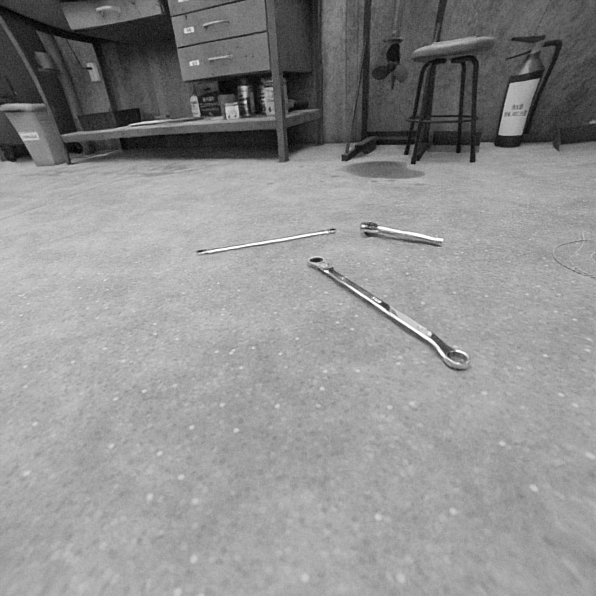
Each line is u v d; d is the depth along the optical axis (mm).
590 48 1626
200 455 363
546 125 1769
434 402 398
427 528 283
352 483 324
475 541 272
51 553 291
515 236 779
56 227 1138
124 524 305
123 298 673
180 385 454
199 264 786
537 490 302
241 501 318
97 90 2855
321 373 452
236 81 2338
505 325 507
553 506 291
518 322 511
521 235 782
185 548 285
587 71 1651
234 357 494
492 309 545
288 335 528
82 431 400
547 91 1711
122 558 281
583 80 1664
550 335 479
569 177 1174
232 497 322
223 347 516
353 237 852
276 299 625
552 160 1422
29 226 1184
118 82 2729
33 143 2546
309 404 409
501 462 327
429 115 1775
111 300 670
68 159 2522
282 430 381
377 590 250
